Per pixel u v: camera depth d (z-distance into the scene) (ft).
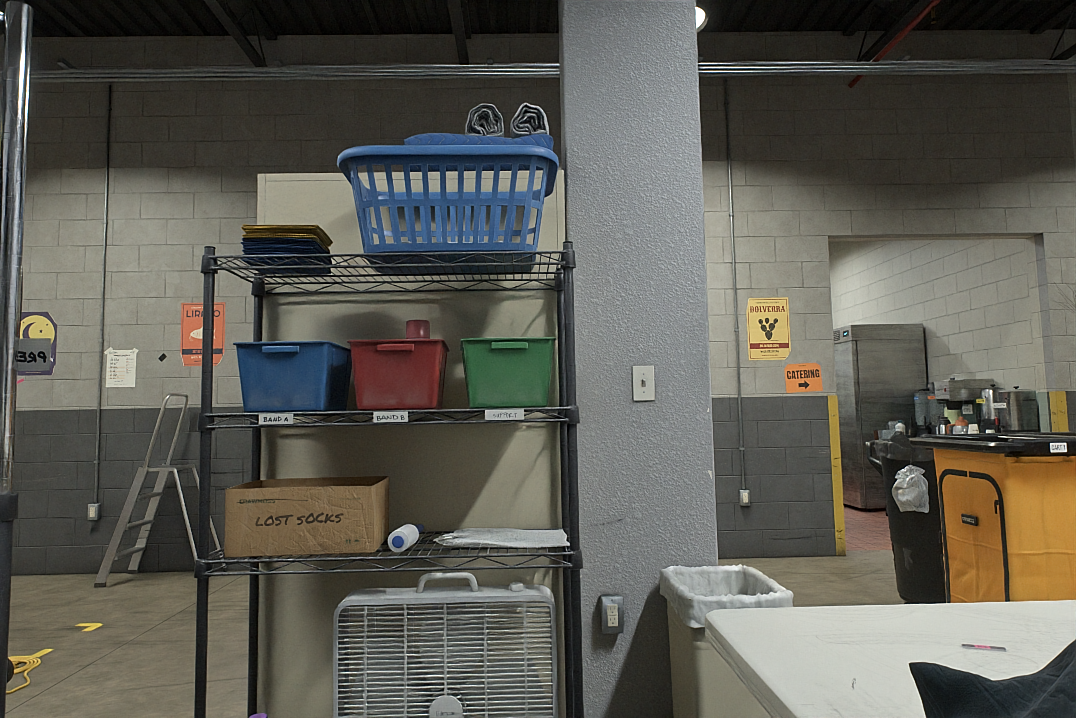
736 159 18.718
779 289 18.440
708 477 7.914
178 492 16.414
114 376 17.902
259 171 18.436
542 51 18.869
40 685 10.106
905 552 12.181
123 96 18.537
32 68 18.553
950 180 18.785
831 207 18.657
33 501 17.603
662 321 8.055
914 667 2.345
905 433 25.577
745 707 6.440
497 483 6.874
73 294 18.065
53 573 17.464
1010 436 8.691
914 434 25.580
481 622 5.852
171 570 17.526
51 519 17.575
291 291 6.996
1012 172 18.837
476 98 18.721
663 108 8.272
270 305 6.980
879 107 18.920
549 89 18.782
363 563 6.784
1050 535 7.445
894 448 12.203
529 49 18.866
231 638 12.106
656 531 7.851
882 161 18.793
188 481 17.720
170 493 17.686
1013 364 21.371
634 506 7.870
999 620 4.099
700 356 8.029
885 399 25.669
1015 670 3.324
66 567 17.483
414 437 6.897
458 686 5.651
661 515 7.867
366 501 5.769
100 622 13.221
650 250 8.123
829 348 18.332
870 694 3.079
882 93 18.955
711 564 7.832
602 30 8.339
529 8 17.790
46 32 18.536
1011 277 21.393
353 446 6.878
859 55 18.434
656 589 7.797
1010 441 7.319
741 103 18.854
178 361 17.972
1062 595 7.375
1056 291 18.581
